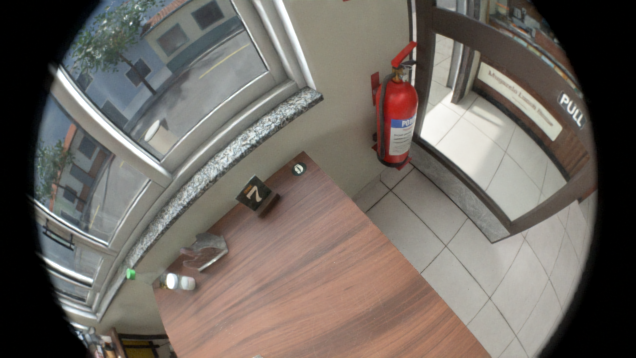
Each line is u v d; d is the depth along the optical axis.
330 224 0.420
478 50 0.329
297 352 0.297
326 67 0.438
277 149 0.545
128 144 0.290
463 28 0.314
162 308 0.414
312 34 0.347
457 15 0.291
